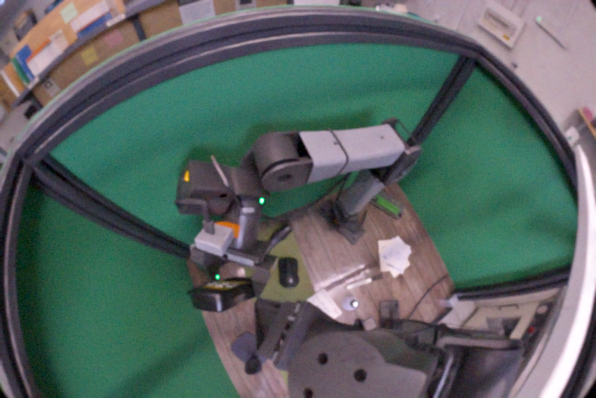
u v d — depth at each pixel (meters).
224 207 0.252
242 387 0.443
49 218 0.143
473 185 0.449
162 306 0.366
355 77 0.299
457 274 0.579
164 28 0.565
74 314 0.130
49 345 0.062
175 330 0.363
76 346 0.103
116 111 0.172
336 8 0.168
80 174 0.200
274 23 0.147
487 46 0.826
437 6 1.000
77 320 0.130
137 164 0.258
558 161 0.176
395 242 0.684
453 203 0.543
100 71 0.108
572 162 0.131
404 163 0.308
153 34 0.560
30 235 0.100
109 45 0.471
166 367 0.253
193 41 0.132
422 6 1.132
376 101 0.377
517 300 0.746
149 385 0.180
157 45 0.118
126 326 0.223
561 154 0.153
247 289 0.318
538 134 0.213
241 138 0.325
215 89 0.225
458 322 1.120
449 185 0.541
